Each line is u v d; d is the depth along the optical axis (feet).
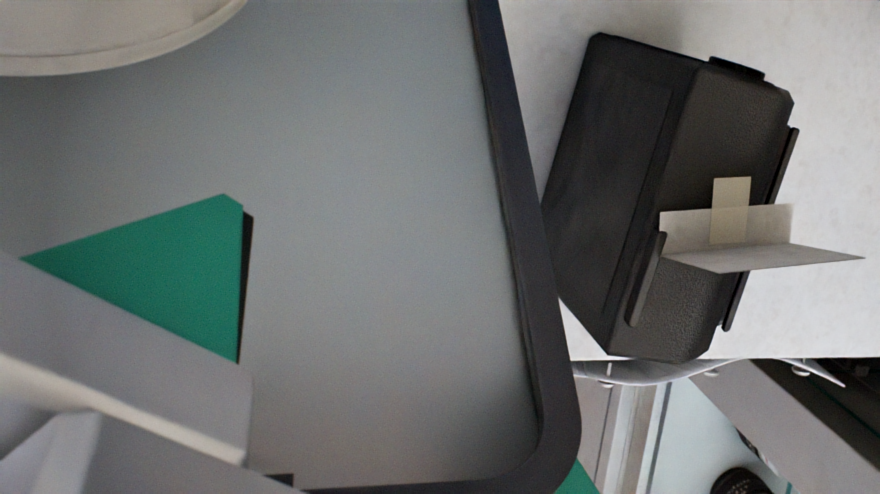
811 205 1.239
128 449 0.175
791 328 1.291
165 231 0.283
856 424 2.538
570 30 1.023
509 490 0.338
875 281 1.330
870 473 2.313
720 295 0.885
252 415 0.245
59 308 0.212
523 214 0.436
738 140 0.821
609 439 3.752
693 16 1.080
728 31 1.105
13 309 0.202
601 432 3.851
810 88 1.179
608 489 3.789
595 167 0.933
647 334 0.845
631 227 0.835
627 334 0.836
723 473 3.947
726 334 1.246
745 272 0.915
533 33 1.006
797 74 1.165
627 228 0.837
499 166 0.458
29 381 0.196
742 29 1.112
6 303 0.201
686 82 0.795
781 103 0.835
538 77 1.024
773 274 1.248
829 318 1.315
